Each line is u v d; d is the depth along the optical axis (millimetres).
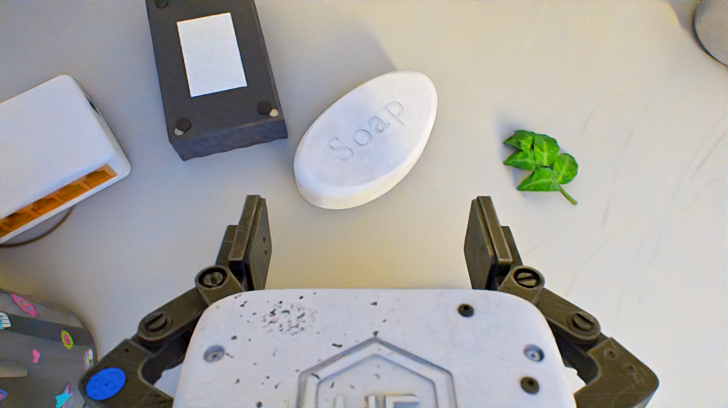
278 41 316
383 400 120
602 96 317
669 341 268
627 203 293
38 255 265
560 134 306
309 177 250
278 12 324
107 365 151
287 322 137
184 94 275
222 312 140
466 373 126
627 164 302
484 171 295
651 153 305
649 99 318
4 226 256
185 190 281
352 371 126
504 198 290
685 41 334
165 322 159
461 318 139
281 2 326
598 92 317
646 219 291
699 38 330
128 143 288
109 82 300
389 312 140
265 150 291
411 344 132
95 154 258
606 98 316
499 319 140
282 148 293
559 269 278
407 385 123
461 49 322
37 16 312
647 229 289
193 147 275
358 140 268
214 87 277
